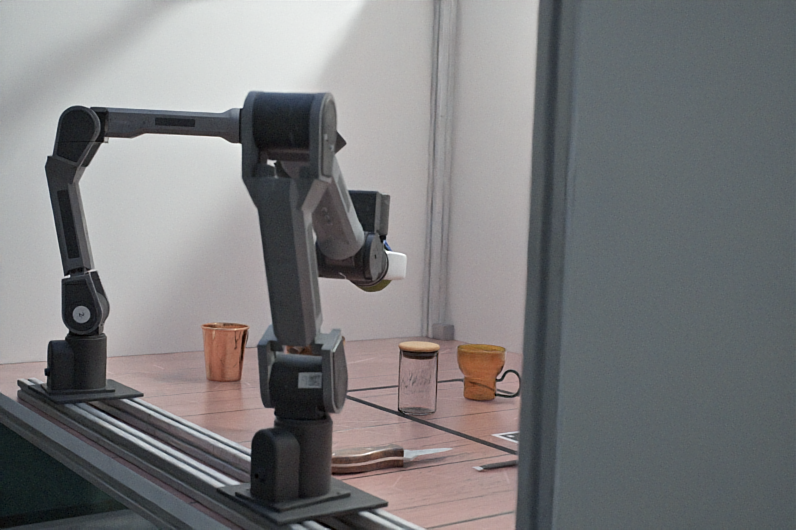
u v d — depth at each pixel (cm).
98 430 155.8
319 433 119.2
